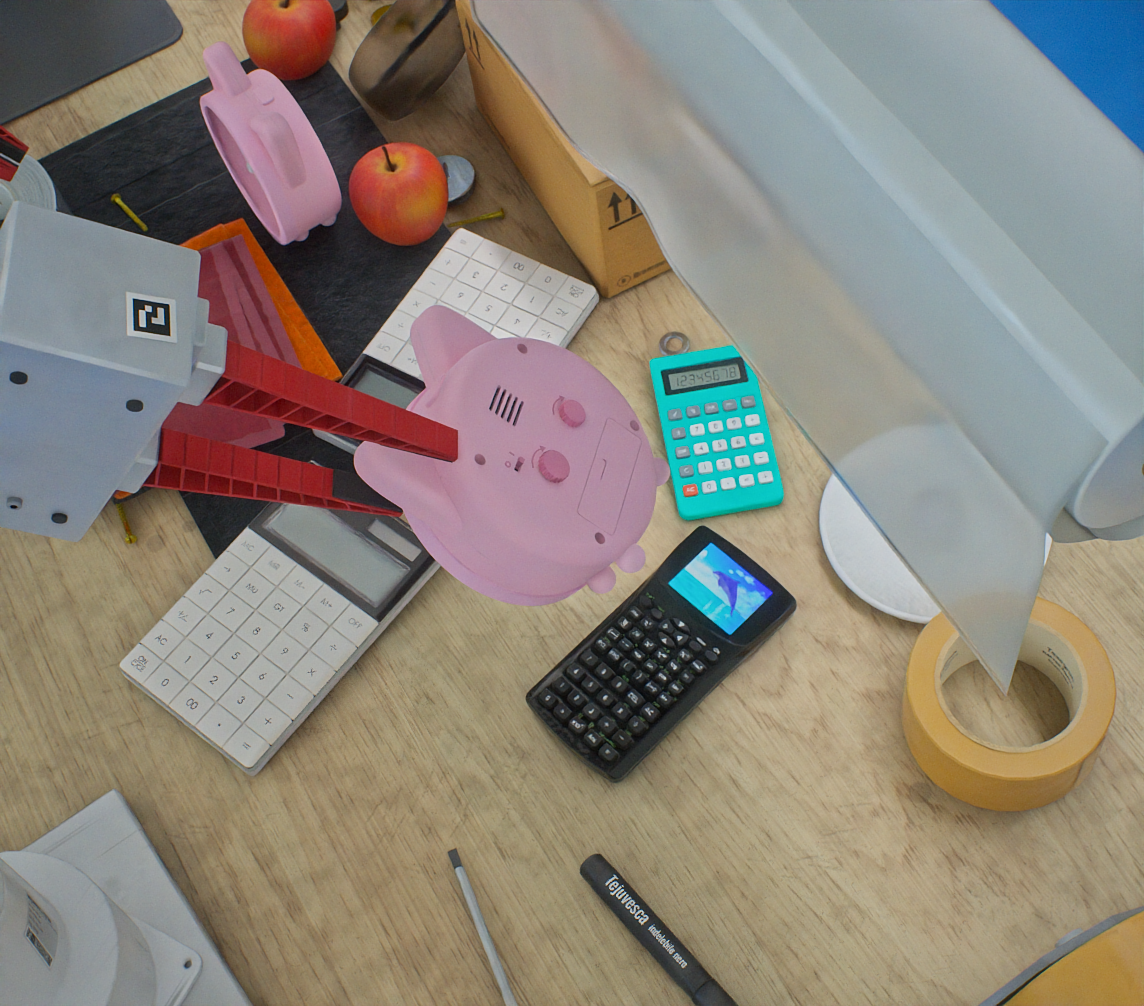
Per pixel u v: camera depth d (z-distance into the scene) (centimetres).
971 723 104.3
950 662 104.0
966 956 97.7
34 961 87.6
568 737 104.4
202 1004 98.4
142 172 130.5
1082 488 65.7
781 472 113.7
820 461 113.8
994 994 89.5
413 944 100.8
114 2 139.5
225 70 118.1
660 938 98.1
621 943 99.8
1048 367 65.7
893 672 106.3
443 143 129.8
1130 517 70.5
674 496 113.5
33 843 104.0
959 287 68.2
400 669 109.3
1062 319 65.4
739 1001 97.6
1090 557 108.8
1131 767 102.1
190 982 98.6
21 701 110.6
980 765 97.8
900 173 70.0
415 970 100.1
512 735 106.5
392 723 107.6
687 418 115.0
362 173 120.7
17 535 116.6
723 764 104.4
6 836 106.3
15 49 138.0
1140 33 246.5
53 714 110.0
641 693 105.4
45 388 63.7
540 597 77.7
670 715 104.6
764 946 99.0
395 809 104.9
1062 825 100.8
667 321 120.2
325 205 120.7
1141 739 102.8
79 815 104.6
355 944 101.1
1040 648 103.4
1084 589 107.8
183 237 127.1
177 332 64.5
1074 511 67.2
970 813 101.6
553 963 99.6
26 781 107.9
